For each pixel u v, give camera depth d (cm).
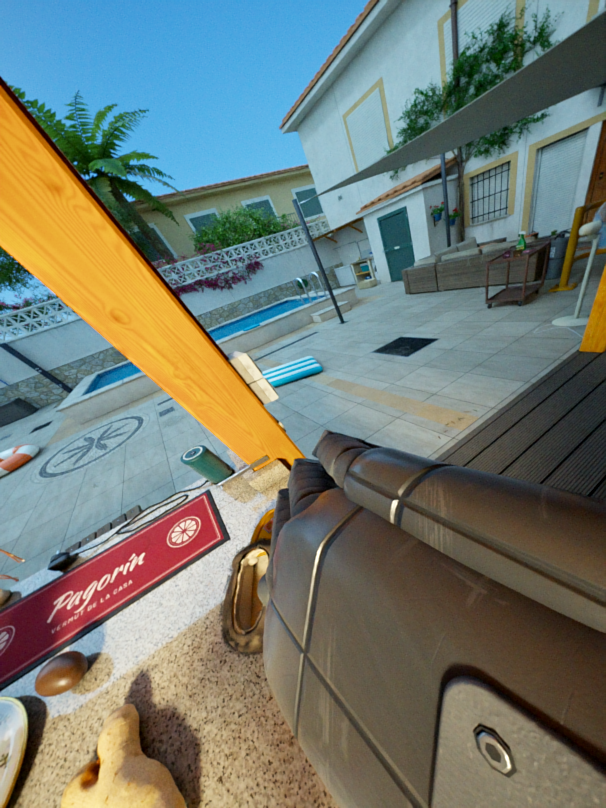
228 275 828.9
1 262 656.0
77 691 42.0
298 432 229.3
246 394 58.0
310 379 323.3
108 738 33.3
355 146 679.4
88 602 55.1
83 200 34.1
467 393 204.7
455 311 378.2
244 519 62.2
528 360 218.2
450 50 458.9
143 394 491.8
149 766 30.7
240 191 1098.5
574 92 279.0
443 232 623.3
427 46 475.5
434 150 336.7
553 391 178.1
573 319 248.2
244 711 34.3
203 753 32.2
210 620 45.2
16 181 30.9
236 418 59.3
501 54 420.5
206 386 52.7
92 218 35.2
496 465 142.5
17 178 30.8
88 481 268.5
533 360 216.1
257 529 54.2
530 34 393.2
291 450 72.3
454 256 447.5
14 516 252.4
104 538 71.3
